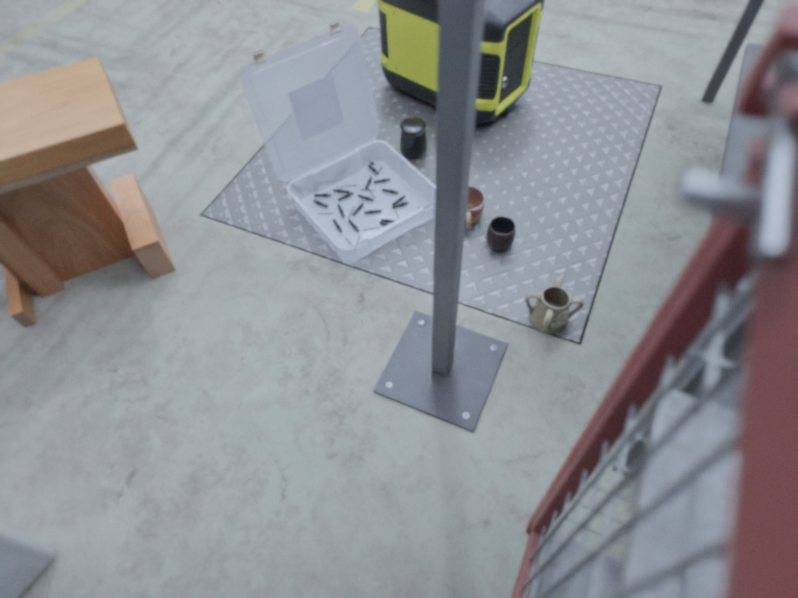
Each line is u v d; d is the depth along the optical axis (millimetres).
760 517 189
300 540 1138
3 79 2169
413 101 2008
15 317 1439
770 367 222
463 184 839
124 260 1605
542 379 1333
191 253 1612
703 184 247
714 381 312
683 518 479
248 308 1489
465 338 1399
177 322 1470
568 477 751
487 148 1841
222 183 1785
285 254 1598
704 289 395
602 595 975
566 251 1566
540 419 1273
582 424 1263
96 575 1117
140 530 1163
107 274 1576
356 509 1170
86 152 1217
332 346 1408
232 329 1450
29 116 1231
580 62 2110
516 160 1800
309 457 1240
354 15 2379
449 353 1252
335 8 2419
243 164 1837
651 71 2057
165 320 1475
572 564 1004
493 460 1221
